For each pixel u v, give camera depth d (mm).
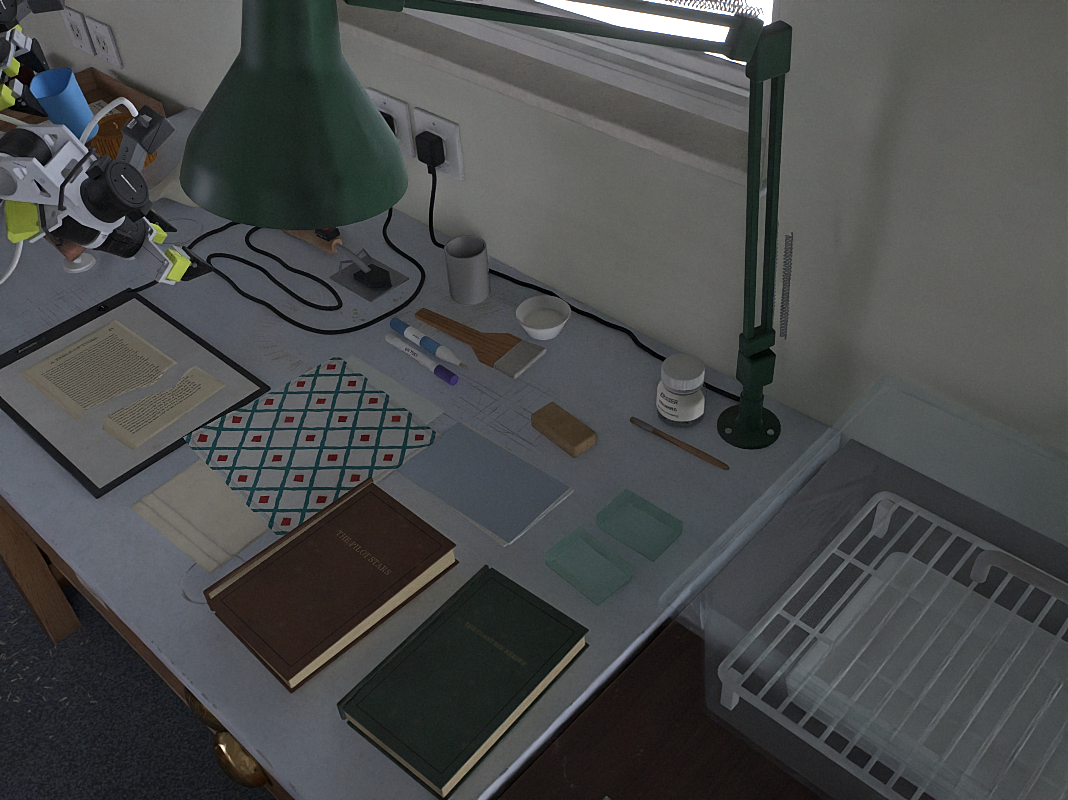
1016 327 961
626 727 927
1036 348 958
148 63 1922
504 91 1250
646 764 900
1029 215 896
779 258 1115
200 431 1236
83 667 2059
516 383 1277
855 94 950
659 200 1194
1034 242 905
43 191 1160
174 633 1029
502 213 1413
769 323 1096
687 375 1162
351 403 1264
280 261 1492
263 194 700
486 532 1102
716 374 1269
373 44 1382
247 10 681
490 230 1453
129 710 1982
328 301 1423
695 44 848
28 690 2027
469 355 1322
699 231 1176
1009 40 830
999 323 971
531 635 972
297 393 1283
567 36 1272
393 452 1198
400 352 1334
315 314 1403
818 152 1011
